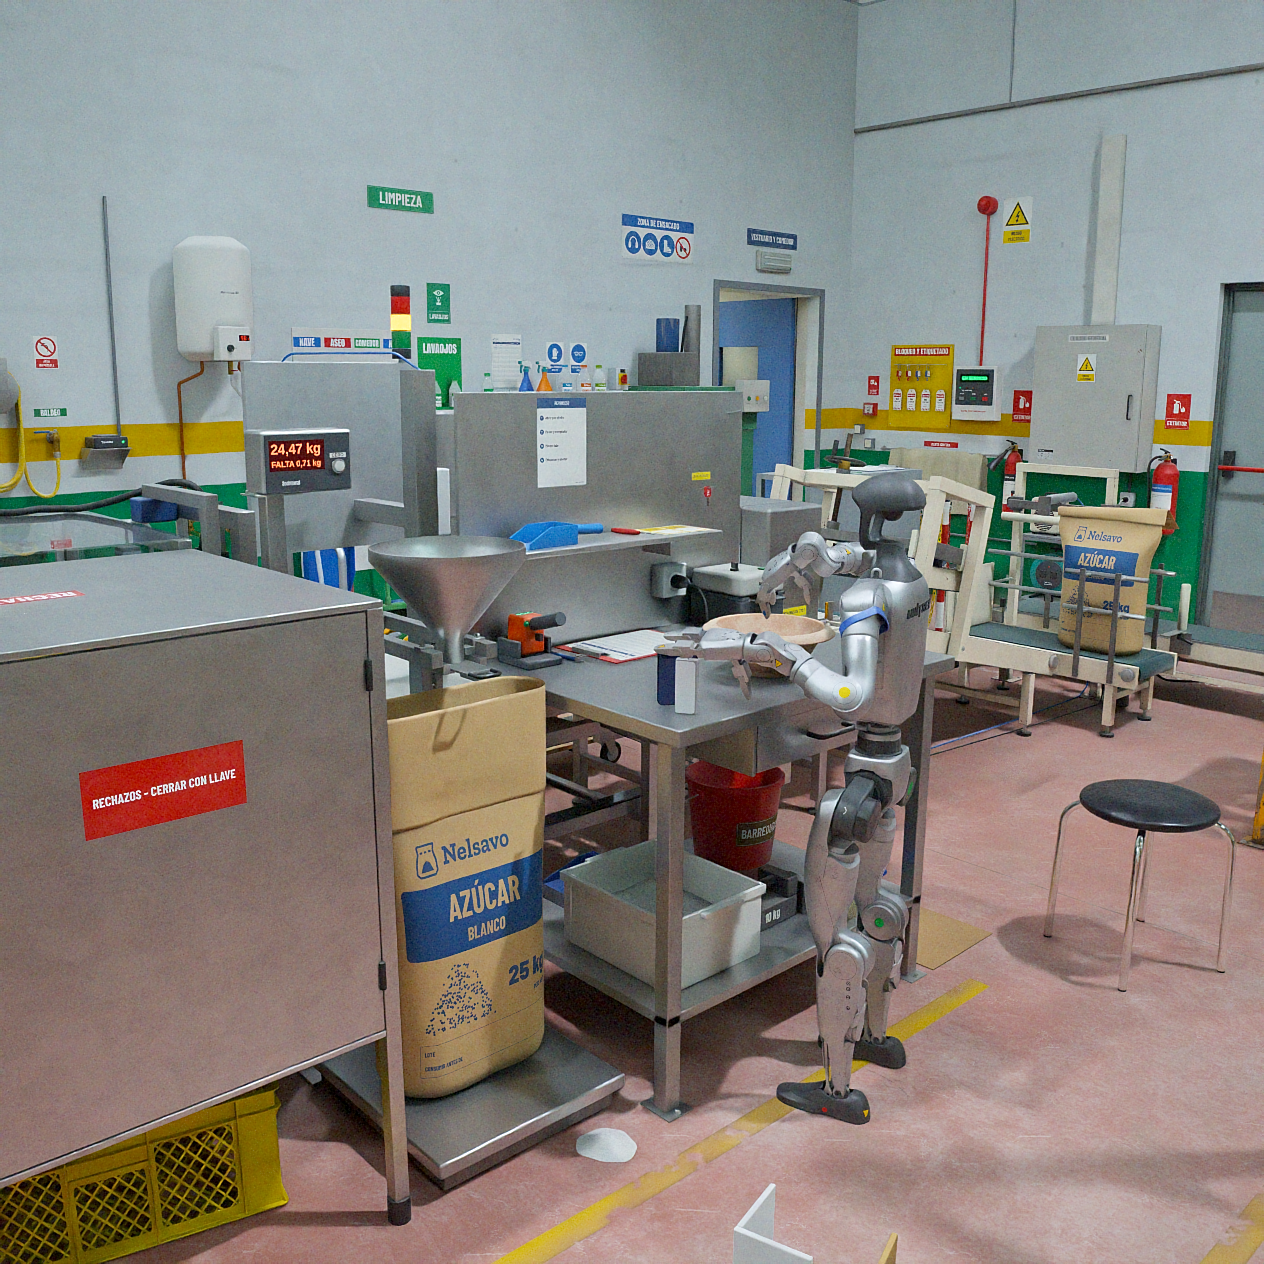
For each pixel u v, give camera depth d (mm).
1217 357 6805
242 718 1747
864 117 8323
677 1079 2438
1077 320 7367
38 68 4812
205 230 5408
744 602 3068
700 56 7299
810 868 2335
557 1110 2311
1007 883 3572
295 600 1872
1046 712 5435
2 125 4757
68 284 5040
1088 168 7171
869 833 2288
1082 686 5903
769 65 7719
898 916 2516
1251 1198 2149
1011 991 2930
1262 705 5557
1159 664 5068
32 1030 1599
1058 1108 2445
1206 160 6644
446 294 6336
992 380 7772
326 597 1899
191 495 2497
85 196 5027
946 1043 2698
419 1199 2164
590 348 7069
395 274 6113
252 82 5441
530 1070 2439
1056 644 5344
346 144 5811
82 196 5019
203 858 1737
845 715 2121
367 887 1942
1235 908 3386
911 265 8210
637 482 3018
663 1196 2180
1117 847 3846
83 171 5004
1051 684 5940
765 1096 2497
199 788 1716
